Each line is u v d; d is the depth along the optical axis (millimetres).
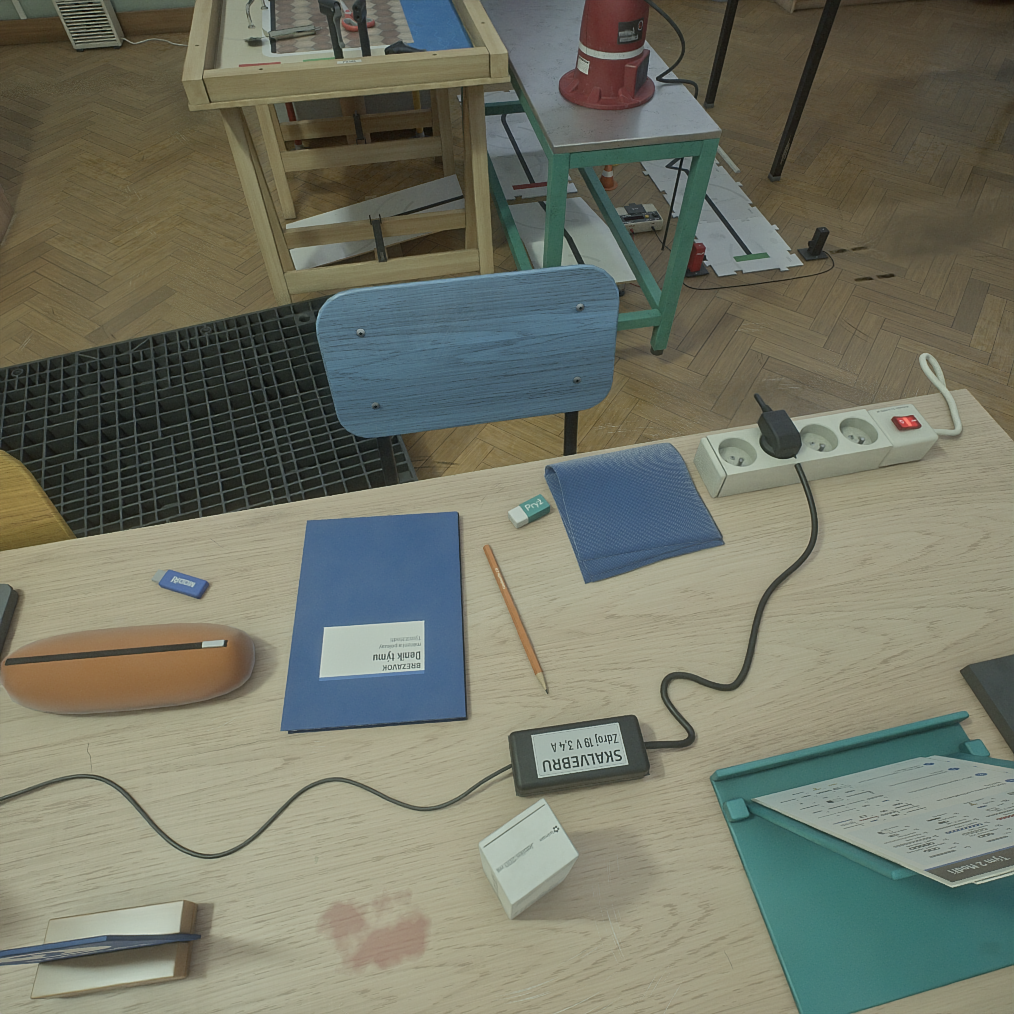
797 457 667
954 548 649
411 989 440
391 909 467
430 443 1684
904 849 353
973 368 1855
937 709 554
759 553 645
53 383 1604
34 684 522
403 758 529
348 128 2347
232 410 1545
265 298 2039
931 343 1918
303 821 501
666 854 488
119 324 1963
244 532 659
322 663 567
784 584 625
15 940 456
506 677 570
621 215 2251
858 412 705
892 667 576
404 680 558
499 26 1649
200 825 500
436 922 463
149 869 482
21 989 440
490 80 1420
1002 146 2630
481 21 1492
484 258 1853
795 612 607
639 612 607
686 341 1922
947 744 531
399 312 741
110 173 2491
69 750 532
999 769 456
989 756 531
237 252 2185
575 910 467
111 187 2430
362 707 544
